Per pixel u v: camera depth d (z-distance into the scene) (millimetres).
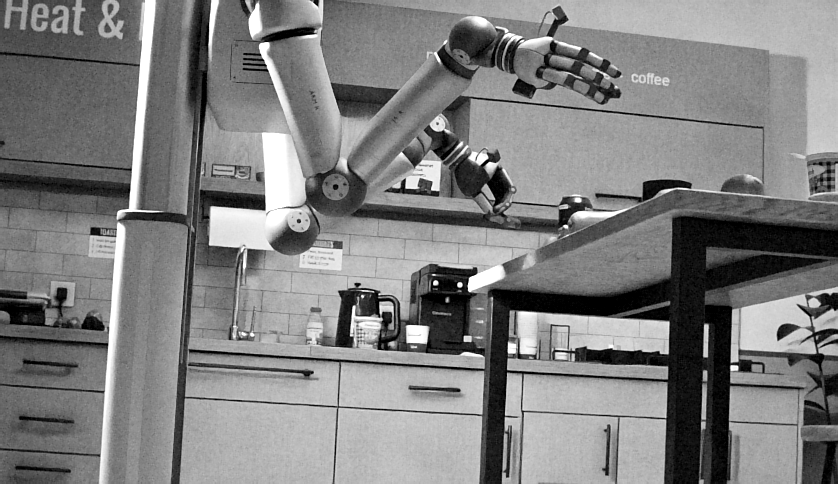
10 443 4677
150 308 2523
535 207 5482
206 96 2738
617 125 5590
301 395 4887
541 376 5059
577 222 2676
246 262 5170
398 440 4932
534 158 5507
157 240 2540
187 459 4784
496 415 3211
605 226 2460
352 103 5650
